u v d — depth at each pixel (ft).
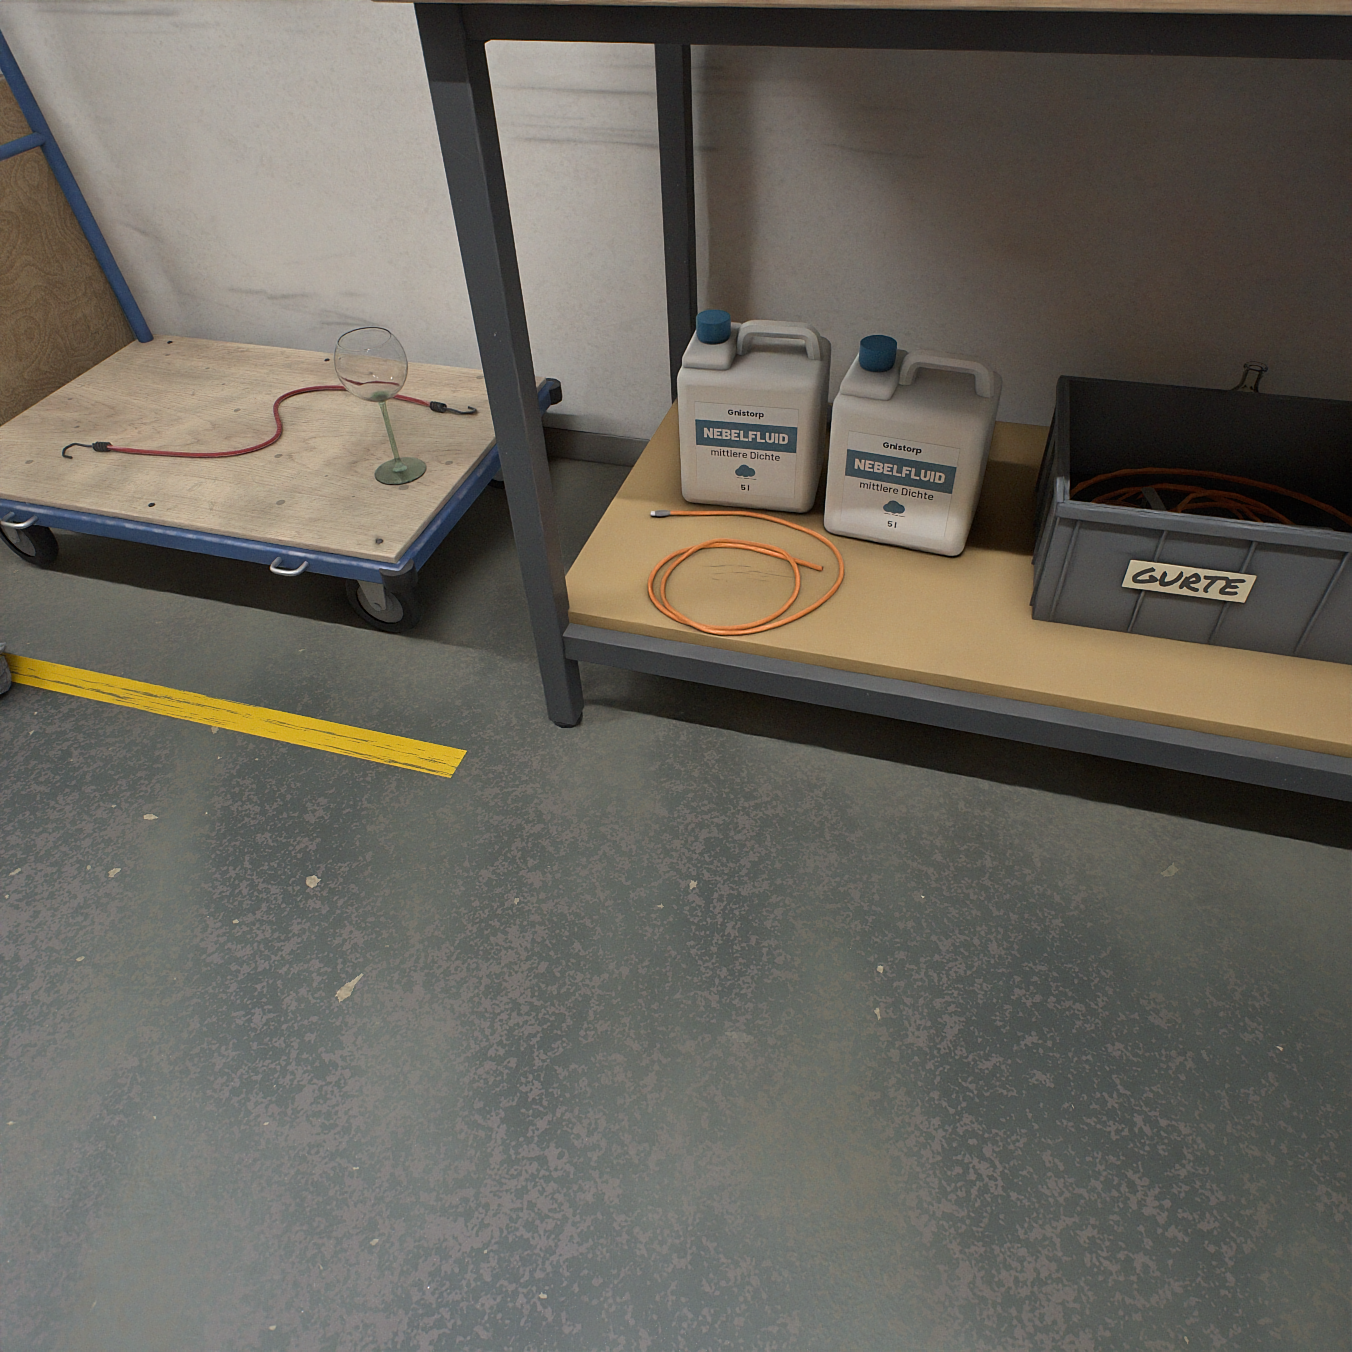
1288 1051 3.242
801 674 3.833
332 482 4.804
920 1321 2.728
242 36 4.960
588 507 5.732
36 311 5.782
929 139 4.374
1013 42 2.256
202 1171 3.093
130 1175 3.092
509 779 4.230
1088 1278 2.789
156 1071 3.337
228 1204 3.019
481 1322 2.766
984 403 3.852
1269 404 4.038
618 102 4.650
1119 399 4.193
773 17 2.361
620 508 4.604
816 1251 2.864
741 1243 2.887
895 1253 2.853
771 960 3.555
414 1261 2.885
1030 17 2.216
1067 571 3.726
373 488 4.750
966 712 3.691
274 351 5.908
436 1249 2.906
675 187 4.614
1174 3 2.037
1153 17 2.152
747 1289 2.801
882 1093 3.191
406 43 4.750
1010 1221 2.903
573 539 5.504
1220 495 4.164
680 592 4.129
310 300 5.919
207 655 4.898
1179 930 3.582
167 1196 3.042
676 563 4.248
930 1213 2.927
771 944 3.602
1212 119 4.025
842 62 4.272
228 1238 2.949
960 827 3.956
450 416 5.242
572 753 4.327
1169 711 3.528
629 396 5.721
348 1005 3.488
